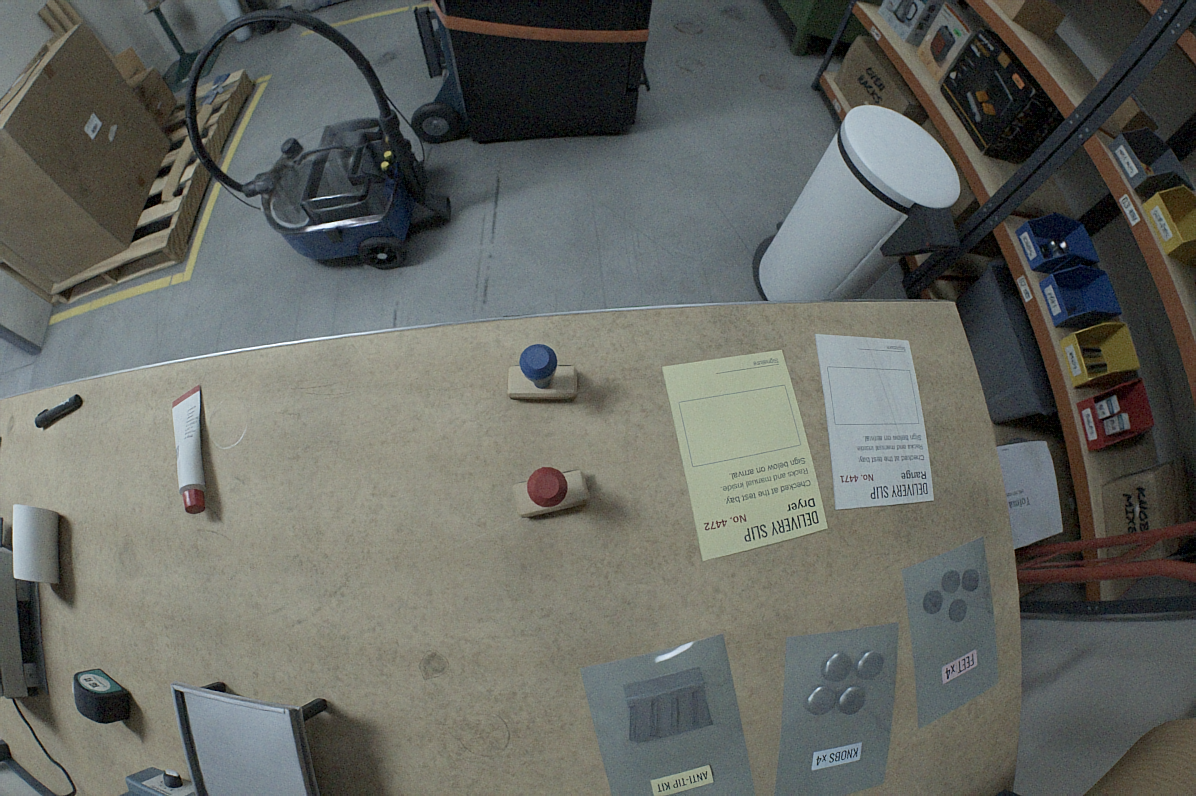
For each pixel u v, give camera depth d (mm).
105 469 410
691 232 1629
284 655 379
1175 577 297
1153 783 90
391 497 440
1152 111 675
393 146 1219
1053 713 502
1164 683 342
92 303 1412
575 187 1662
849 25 1834
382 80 1839
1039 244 1072
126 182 1274
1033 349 1391
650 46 1989
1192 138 544
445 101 1569
